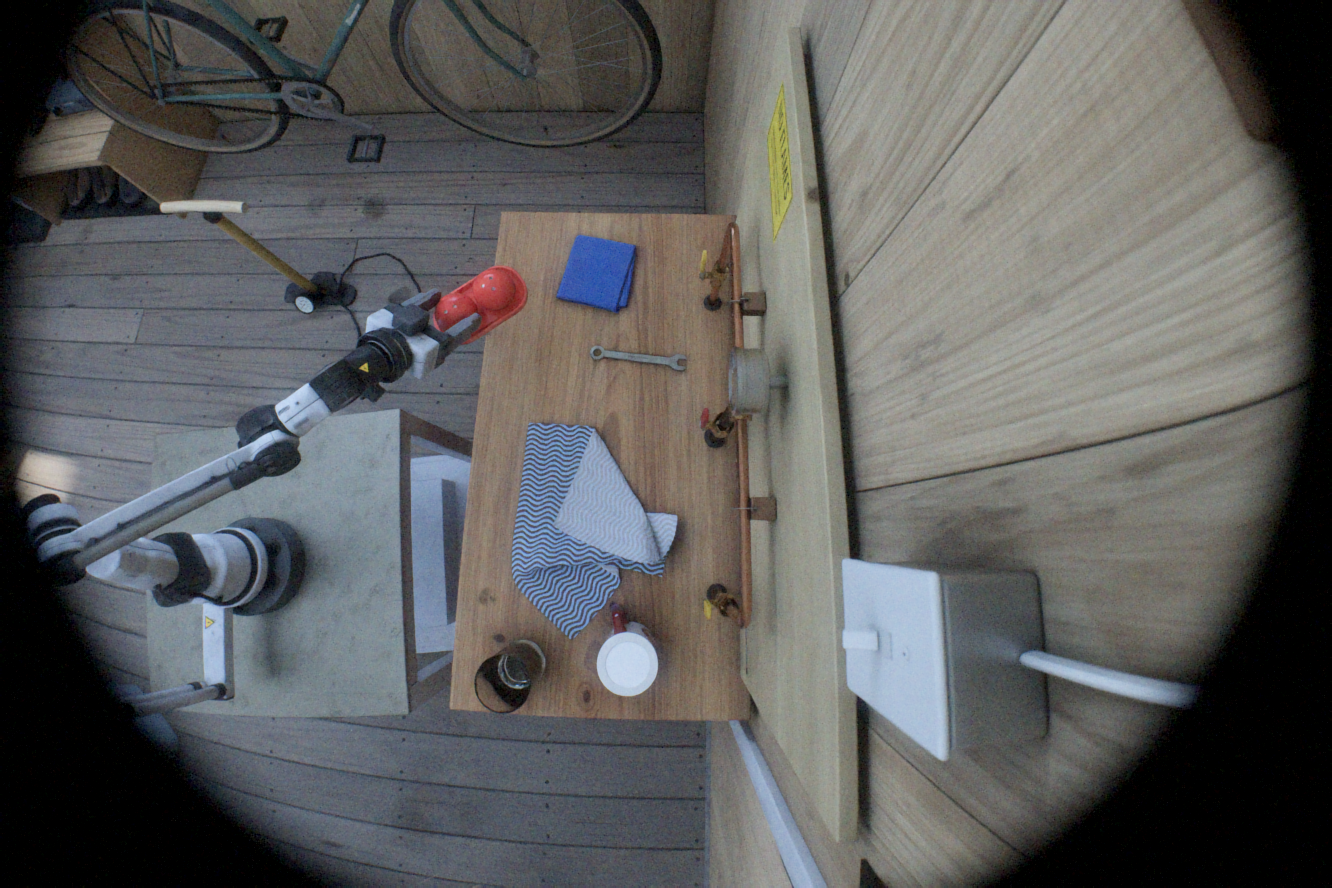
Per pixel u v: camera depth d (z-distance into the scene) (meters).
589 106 2.118
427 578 1.299
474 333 0.856
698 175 2.045
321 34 1.761
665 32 1.782
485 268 1.923
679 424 0.945
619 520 0.882
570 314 1.012
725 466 0.922
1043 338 0.220
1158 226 0.160
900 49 0.359
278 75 1.491
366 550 0.903
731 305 0.694
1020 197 0.235
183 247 1.960
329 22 1.716
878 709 0.248
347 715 0.816
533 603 0.852
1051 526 0.209
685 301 1.020
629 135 2.105
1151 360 0.163
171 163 1.911
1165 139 0.155
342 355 1.819
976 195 0.272
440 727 1.457
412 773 1.413
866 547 0.410
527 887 1.313
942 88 0.304
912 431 0.341
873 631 0.256
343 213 1.999
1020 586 0.211
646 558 0.837
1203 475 0.140
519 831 1.367
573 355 0.986
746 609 0.577
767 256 0.682
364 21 1.721
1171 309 0.155
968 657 0.202
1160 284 0.160
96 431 1.724
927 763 0.288
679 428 0.943
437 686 0.948
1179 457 0.150
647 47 1.364
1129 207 0.173
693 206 2.004
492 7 1.688
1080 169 0.196
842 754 0.367
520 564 0.862
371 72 1.938
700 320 1.007
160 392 1.774
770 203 0.669
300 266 1.929
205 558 0.723
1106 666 0.169
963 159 0.284
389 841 1.344
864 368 0.426
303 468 0.947
